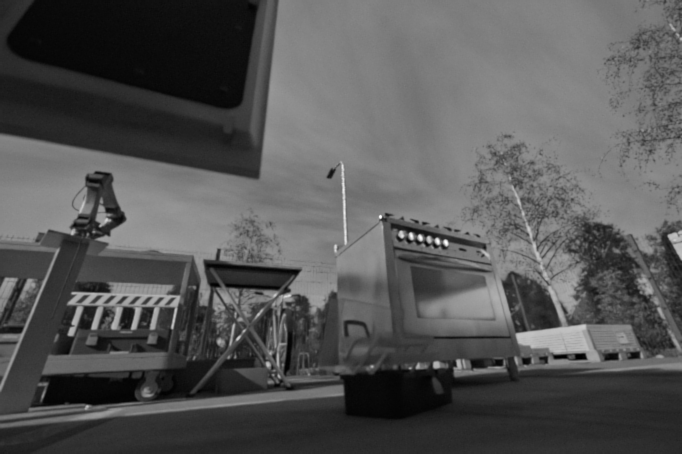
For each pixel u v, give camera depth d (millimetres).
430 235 1646
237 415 872
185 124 545
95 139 490
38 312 1240
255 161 593
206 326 3875
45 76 470
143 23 584
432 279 1502
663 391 898
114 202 1721
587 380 1375
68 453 529
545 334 4444
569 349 4103
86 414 1093
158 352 1575
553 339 4326
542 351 4193
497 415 665
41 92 470
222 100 580
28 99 472
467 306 1548
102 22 549
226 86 599
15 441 659
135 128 525
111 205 1719
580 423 549
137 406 1284
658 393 863
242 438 573
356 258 1681
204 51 615
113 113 510
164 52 575
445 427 575
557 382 1356
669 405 675
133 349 1538
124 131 515
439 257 1523
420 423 624
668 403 700
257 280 2259
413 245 1533
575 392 981
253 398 1365
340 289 1813
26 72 462
